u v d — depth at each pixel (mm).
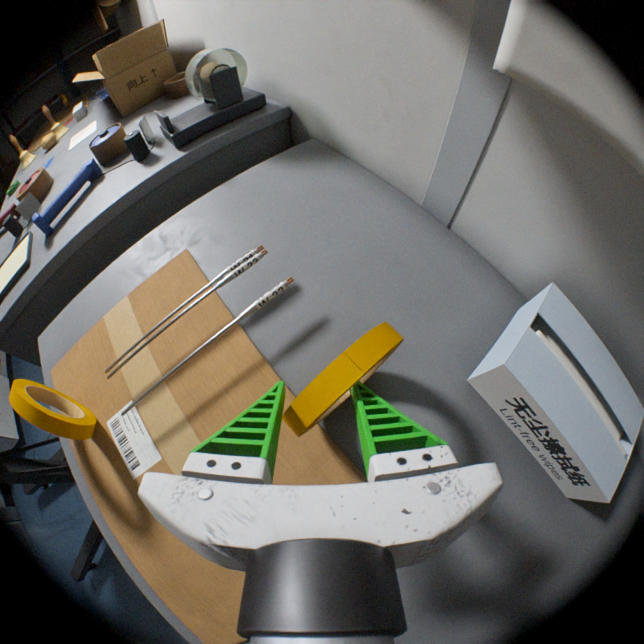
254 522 72
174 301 294
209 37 390
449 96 203
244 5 258
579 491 158
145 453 223
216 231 341
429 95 219
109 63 333
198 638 128
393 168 345
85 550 560
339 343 274
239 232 338
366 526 70
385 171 361
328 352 270
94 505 192
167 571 166
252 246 327
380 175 375
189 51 494
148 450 224
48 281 305
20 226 324
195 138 372
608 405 177
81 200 336
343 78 283
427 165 295
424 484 84
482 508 75
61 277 324
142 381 255
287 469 221
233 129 375
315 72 306
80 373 257
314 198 359
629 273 146
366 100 288
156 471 215
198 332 278
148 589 153
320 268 311
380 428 127
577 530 158
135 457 220
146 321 285
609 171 119
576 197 163
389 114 280
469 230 309
